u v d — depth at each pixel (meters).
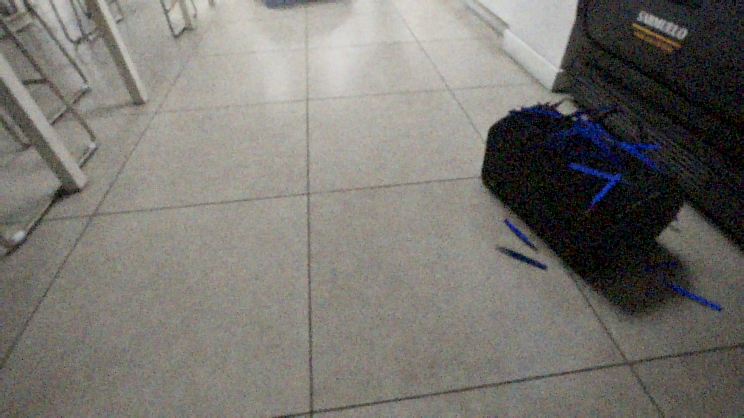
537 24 1.610
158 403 0.659
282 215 1.019
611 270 0.863
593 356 0.712
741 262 0.874
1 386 0.684
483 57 1.839
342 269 0.879
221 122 1.400
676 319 0.767
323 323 0.774
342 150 1.248
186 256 0.914
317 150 1.250
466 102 1.489
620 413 0.636
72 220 1.015
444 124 1.364
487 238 0.945
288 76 1.702
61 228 0.992
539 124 0.934
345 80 1.659
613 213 0.724
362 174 1.149
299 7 2.562
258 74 1.725
